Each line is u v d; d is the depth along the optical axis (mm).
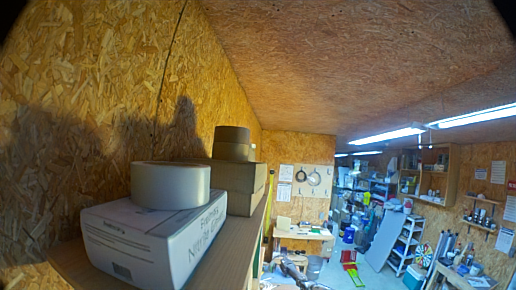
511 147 623
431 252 1662
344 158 6198
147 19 225
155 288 112
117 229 110
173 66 359
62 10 70
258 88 1125
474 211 1140
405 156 2623
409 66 533
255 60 761
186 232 141
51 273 94
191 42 410
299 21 461
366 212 3940
